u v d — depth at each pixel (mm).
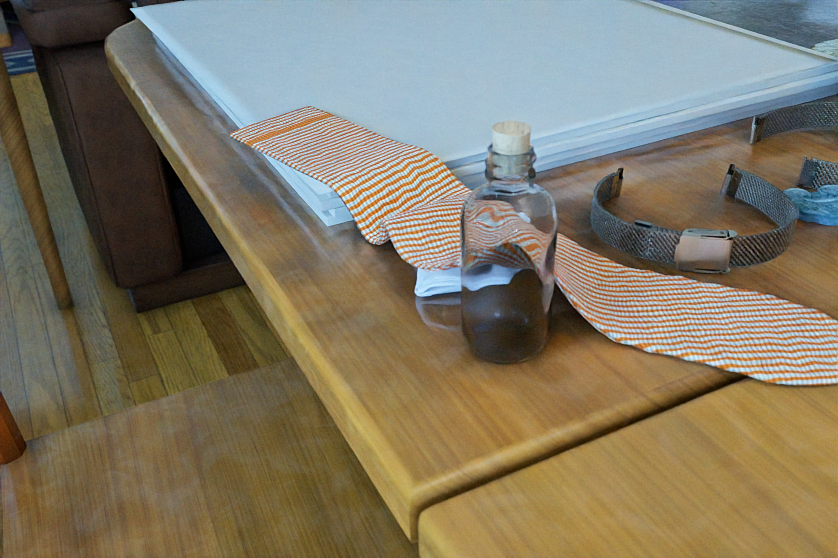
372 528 680
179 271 1770
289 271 434
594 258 421
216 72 632
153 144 1579
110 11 1509
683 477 307
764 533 284
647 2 762
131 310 1777
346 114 550
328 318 396
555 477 309
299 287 420
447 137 512
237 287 1841
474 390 349
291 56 659
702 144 553
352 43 684
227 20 754
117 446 771
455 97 571
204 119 620
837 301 395
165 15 775
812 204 465
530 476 309
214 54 670
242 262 461
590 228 462
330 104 567
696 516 291
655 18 715
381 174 464
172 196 1754
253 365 1603
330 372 364
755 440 322
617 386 348
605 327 372
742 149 544
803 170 492
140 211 1619
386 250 449
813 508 293
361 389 351
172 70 719
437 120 536
